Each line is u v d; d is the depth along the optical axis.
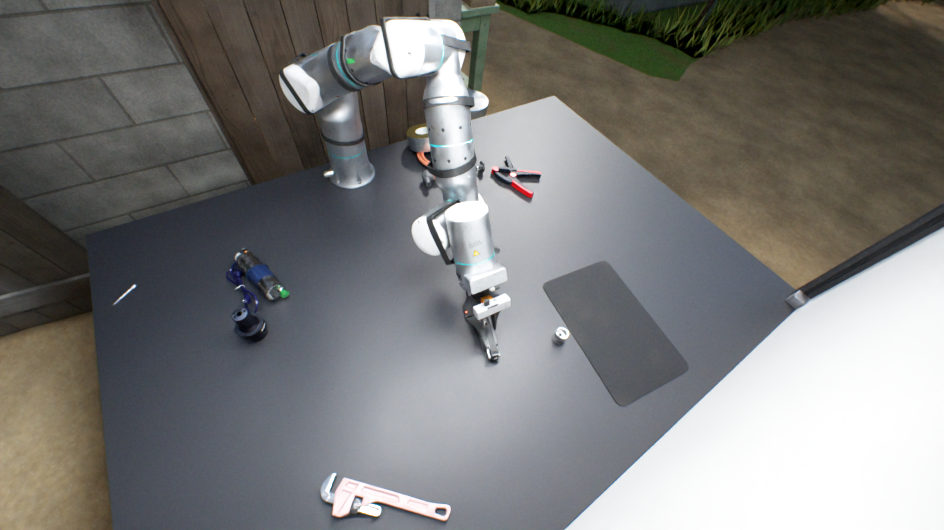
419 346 0.943
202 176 1.701
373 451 0.793
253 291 0.984
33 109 1.228
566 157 1.471
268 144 1.735
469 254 0.786
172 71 1.354
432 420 0.842
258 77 1.502
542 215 1.266
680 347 1.021
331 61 0.801
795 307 1.139
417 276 1.067
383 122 1.994
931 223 0.858
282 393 0.842
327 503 0.731
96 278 0.959
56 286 1.549
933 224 0.851
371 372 0.891
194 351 0.877
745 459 0.489
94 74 1.245
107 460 0.735
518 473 0.797
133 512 0.692
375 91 1.832
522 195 1.314
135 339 0.879
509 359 0.948
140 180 1.570
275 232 1.106
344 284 1.026
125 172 1.516
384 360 0.912
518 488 0.781
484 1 2.329
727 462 0.517
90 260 0.987
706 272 1.192
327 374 0.878
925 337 0.454
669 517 0.488
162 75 1.346
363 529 0.713
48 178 1.390
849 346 0.591
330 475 0.746
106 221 1.618
